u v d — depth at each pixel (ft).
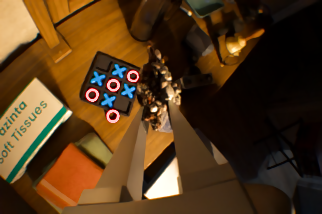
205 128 5.077
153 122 0.490
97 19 1.441
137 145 0.363
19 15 0.895
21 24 0.985
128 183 0.251
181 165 0.250
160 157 3.662
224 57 1.928
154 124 0.485
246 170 5.619
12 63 1.152
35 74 1.229
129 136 0.388
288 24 7.895
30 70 1.213
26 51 1.202
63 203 1.059
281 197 1.194
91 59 1.406
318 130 3.750
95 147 1.262
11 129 0.950
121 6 1.530
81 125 1.345
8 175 0.911
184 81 1.437
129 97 1.490
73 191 1.096
